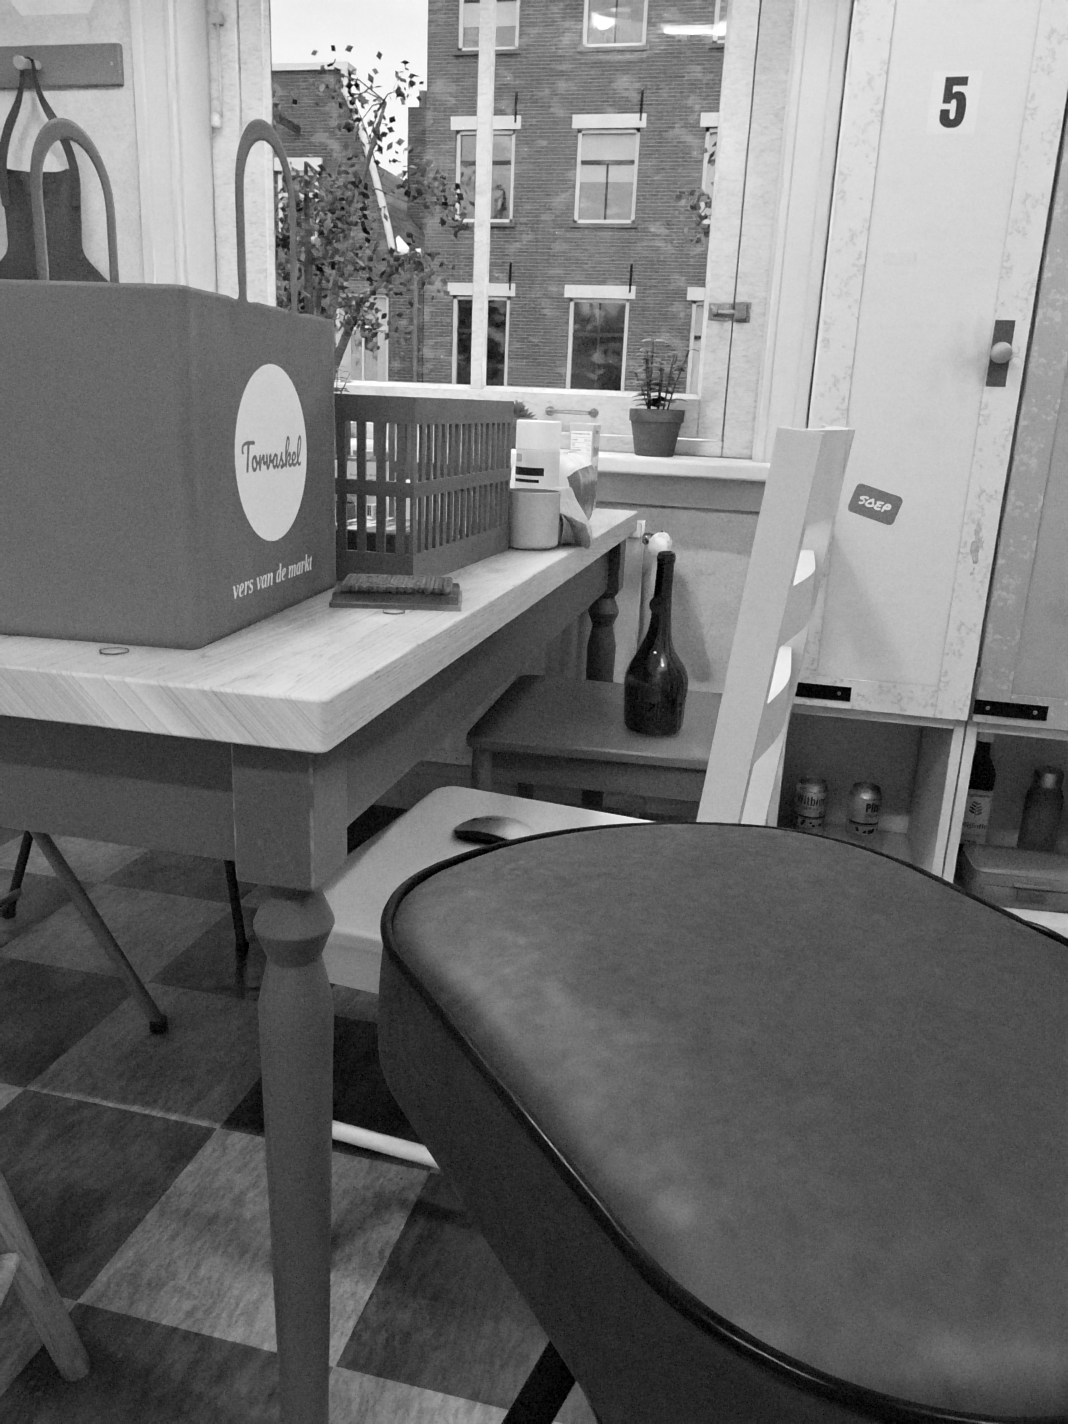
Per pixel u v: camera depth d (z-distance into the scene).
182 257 2.371
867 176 1.659
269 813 0.778
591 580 1.919
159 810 0.827
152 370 0.790
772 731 1.012
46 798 0.849
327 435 1.088
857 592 1.825
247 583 0.928
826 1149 0.300
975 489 1.737
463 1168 0.360
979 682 1.810
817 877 0.490
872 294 1.702
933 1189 0.288
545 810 1.376
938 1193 0.286
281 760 0.765
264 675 0.779
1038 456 1.703
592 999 0.370
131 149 2.346
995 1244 0.272
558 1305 0.305
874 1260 0.265
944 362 1.703
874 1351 0.244
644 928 0.423
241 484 0.899
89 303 0.785
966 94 1.603
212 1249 1.239
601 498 2.286
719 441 2.331
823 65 1.985
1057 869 1.969
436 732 1.112
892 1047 0.353
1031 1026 0.374
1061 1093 0.336
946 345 1.696
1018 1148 0.307
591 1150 0.305
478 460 1.331
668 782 1.640
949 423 1.724
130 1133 1.424
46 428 0.816
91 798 0.839
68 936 1.924
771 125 2.150
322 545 1.100
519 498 1.473
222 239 2.473
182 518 0.816
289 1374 0.931
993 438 1.712
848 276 1.701
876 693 1.858
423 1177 1.368
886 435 1.751
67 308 0.788
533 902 0.441
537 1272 0.316
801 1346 0.247
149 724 0.762
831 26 1.966
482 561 1.375
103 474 0.818
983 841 2.173
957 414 1.718
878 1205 0.281
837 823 2.338
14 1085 1.511
